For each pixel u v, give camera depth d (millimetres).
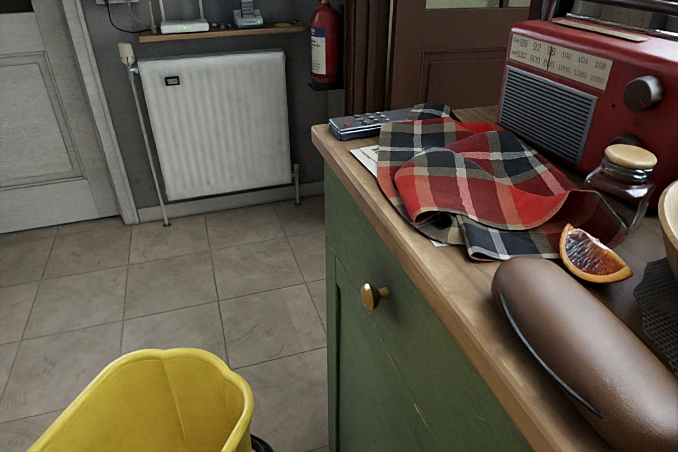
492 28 1670
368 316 601
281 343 1483
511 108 591
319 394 1318
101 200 2067
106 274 1777
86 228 2055
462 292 354
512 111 592
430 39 1627
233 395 874
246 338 1501
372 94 1721
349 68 1676
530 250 397
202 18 1709
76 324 1545
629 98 417
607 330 266
